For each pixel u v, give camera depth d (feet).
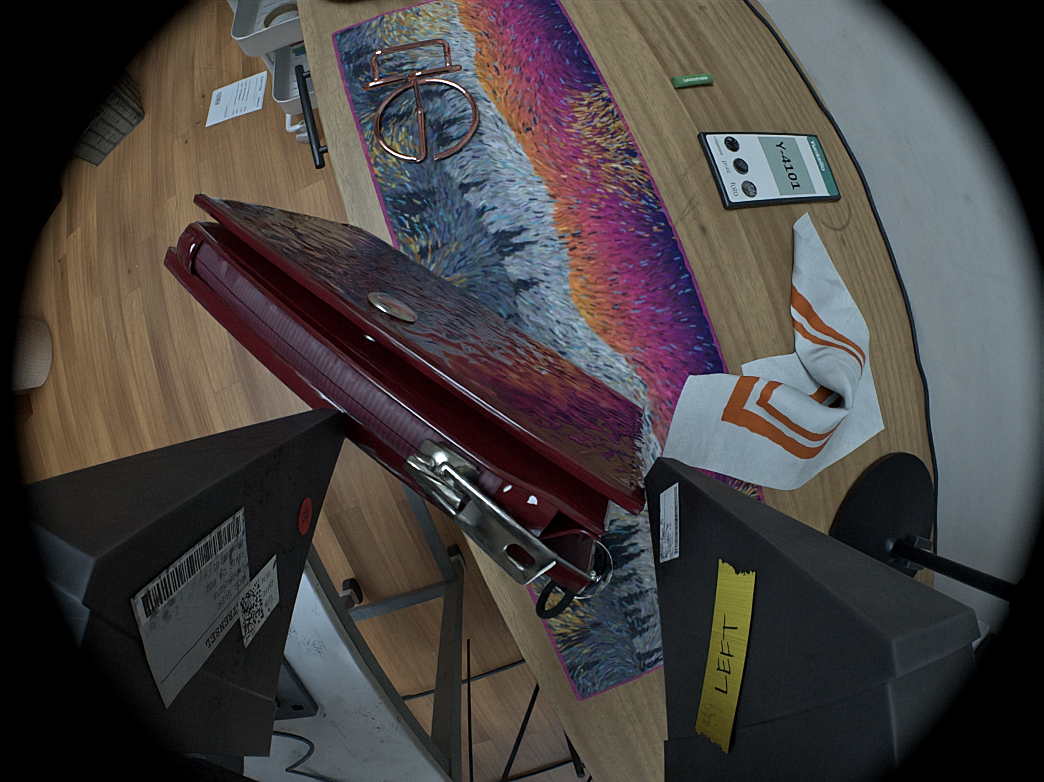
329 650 1.077
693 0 1.113
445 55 0.905
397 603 2.989
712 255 1.136
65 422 3.084
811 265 1.110
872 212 1.217
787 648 0.178
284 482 0.262
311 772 1.071
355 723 1.090
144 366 3.257
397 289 0.539
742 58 1.139
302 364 0.376
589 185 1.086
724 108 1.133
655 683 1.163
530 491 0.353
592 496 0.400
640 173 1.100
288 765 1.059
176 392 3.323
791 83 1.166
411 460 0.332
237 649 0.186
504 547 0.337
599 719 1.147
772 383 1.078
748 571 0.233
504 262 1.067
